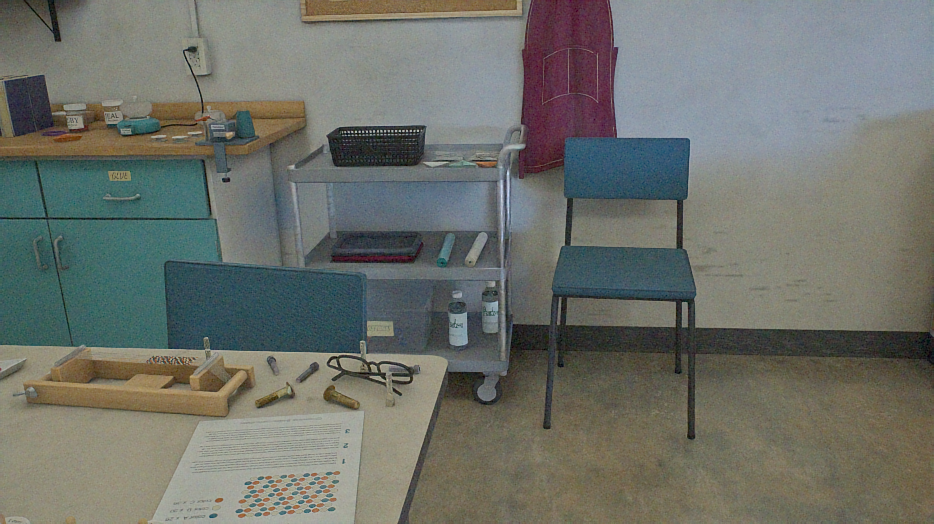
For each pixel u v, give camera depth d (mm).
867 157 2638
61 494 896
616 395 2632
